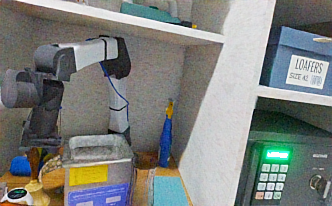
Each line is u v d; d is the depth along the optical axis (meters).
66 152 0.484
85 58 0.539
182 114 0.898
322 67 0.479
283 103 0.894
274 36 0.444
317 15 0.673
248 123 0.436
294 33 0.435
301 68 0.464
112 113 0.755
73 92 0.865
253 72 0.414
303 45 0.448
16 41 0.682
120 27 0.610
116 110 0.742
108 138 0.620
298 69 0.463
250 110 0.431
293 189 0.584
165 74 0.935
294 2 0.593
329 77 0.492
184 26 0.564
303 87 0.478
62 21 0.753
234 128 0.468
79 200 0.472
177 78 0.952
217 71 0.582
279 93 0.440
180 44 0.892
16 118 0.722
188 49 0.888
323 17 0.683
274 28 0.446
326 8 0.597
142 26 0.499
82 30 0.823
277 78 0.454
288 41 0.436
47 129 0.477
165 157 0.865
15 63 0.687
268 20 0.396
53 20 0.778
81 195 0.471
